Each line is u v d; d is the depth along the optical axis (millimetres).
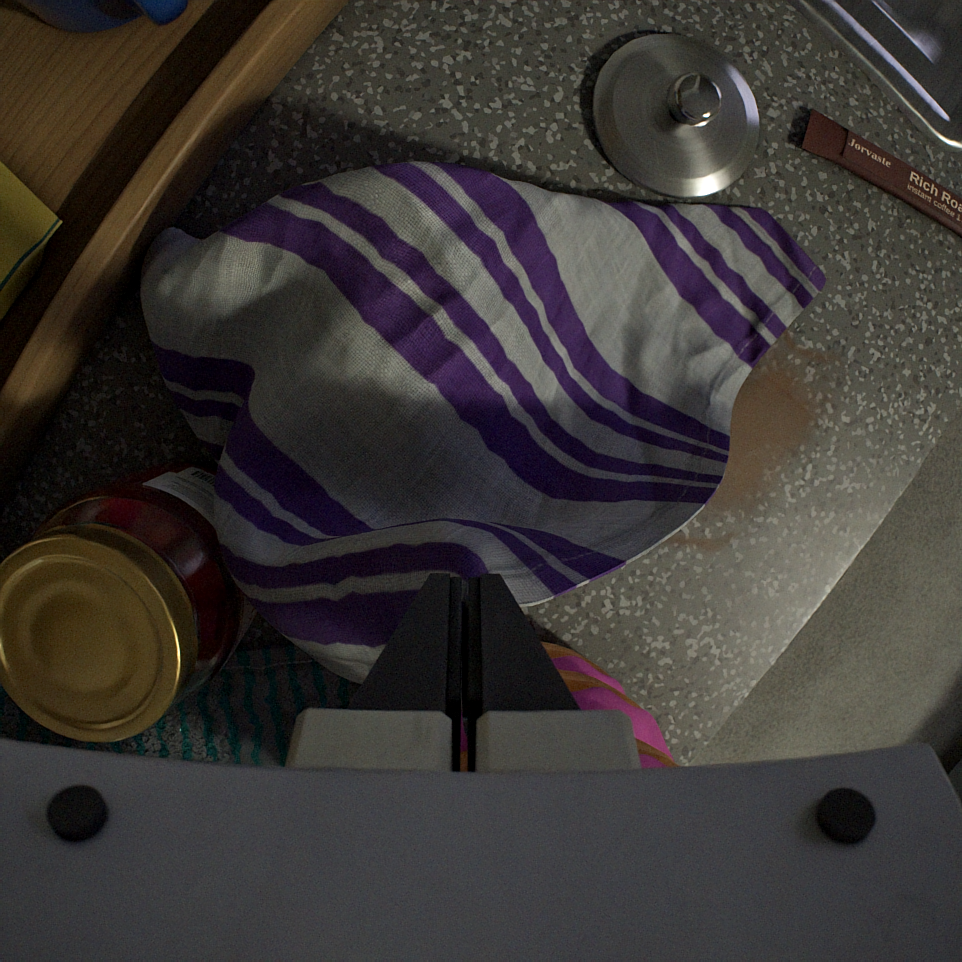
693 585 290
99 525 181
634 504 205
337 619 170
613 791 67
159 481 218
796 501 288
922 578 1298
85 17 206
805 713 1324
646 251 254
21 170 231
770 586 294
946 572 1301
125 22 220
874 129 263
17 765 65
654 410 247
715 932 54
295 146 248
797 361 278
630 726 88
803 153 263
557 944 53
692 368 266
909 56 256
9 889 53
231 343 231
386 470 216
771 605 295
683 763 305
